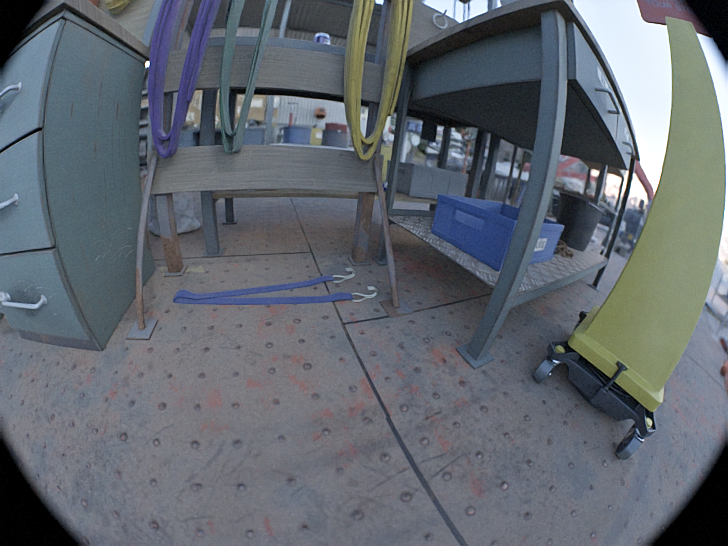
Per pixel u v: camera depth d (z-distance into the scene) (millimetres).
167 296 560
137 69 341
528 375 456
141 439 195
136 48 282
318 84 594
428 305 729
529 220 372
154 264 658
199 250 873
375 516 195
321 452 288
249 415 322
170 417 261
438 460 284
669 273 201
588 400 332
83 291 270
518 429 323
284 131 2558
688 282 155
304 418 343
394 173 882
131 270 497
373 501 218
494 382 445
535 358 511
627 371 253
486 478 241
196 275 697
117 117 334
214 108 638
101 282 344
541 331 625
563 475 201
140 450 177
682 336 150
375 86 655
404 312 671
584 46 219
